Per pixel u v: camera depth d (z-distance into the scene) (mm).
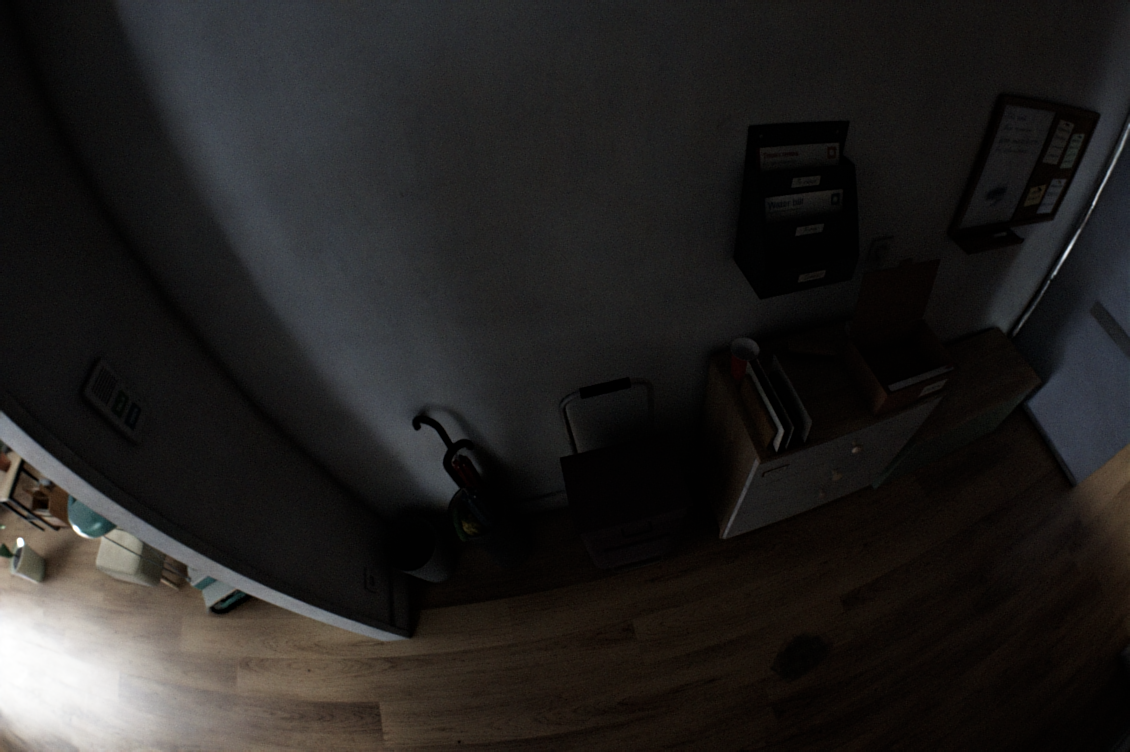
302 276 824
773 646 1446
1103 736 783
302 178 684
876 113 884
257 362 939
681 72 744
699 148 870
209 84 496
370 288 901
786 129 874
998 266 1488
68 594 1224
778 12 685
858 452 1206
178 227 637
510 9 597
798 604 1546
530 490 1738
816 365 1290
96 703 859
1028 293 1753
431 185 782
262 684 1253
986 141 990
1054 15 707
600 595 1632
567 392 1334
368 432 1243
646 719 1297
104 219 529
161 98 466
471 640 1504
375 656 1426
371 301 925
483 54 639
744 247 1031
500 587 1657
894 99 863
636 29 670
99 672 993
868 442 1279
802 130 882
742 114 832
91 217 491
